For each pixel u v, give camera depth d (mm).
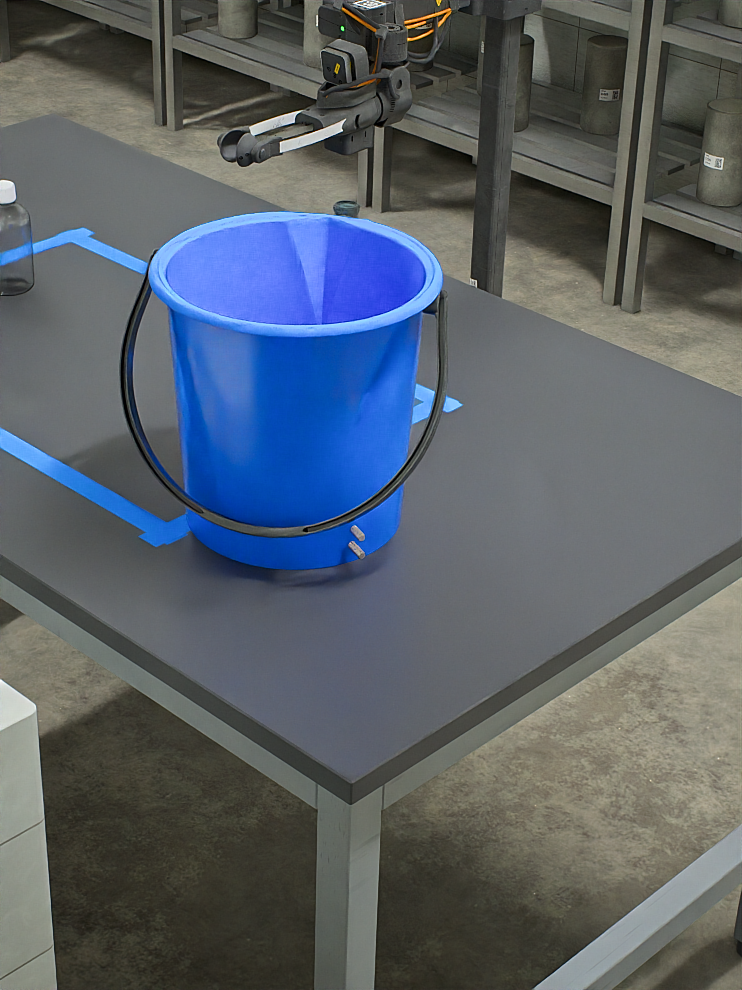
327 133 2309
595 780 2714
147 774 2696
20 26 5667
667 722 2835
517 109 4248
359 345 1709
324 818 1620
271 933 2431
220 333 1705
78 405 2101
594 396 2155
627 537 1897
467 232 4418
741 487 1989
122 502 1926
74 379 2154
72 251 2461
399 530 1895
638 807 2665
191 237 1842
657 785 2708
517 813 2647
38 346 2223
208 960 2386
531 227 4455
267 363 1703
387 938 2429
